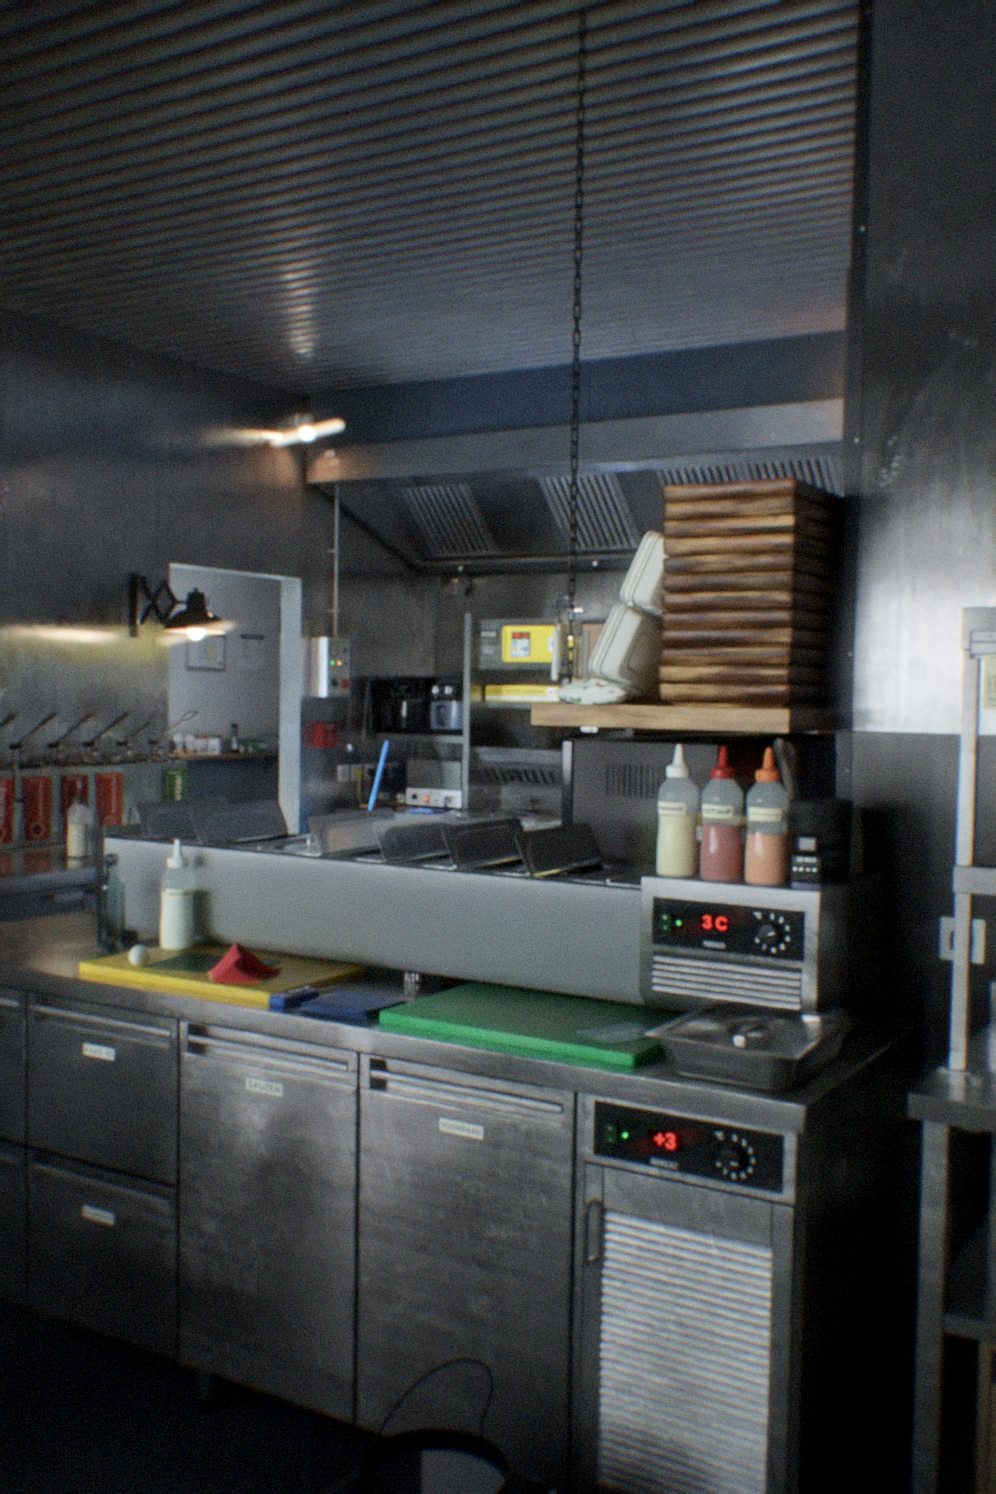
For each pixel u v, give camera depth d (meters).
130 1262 2.932
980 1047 2.502
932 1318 2.220
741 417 5.675
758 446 5.642
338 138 3.618
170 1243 2.869
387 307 5.240
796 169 3.784
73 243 4.521
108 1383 3.059
